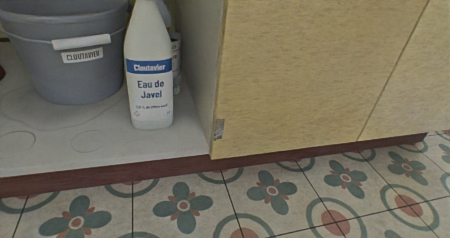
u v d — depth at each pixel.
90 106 0.578
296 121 0.506
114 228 0.479
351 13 0.400
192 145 0.511
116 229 0.478
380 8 0.409
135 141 0.503
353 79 0.482
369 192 0.612
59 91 0.545
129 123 0.545
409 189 0.632
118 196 0.535
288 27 0.386
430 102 0.588
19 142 0.469
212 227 0.502
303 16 0.382
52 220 0.479
